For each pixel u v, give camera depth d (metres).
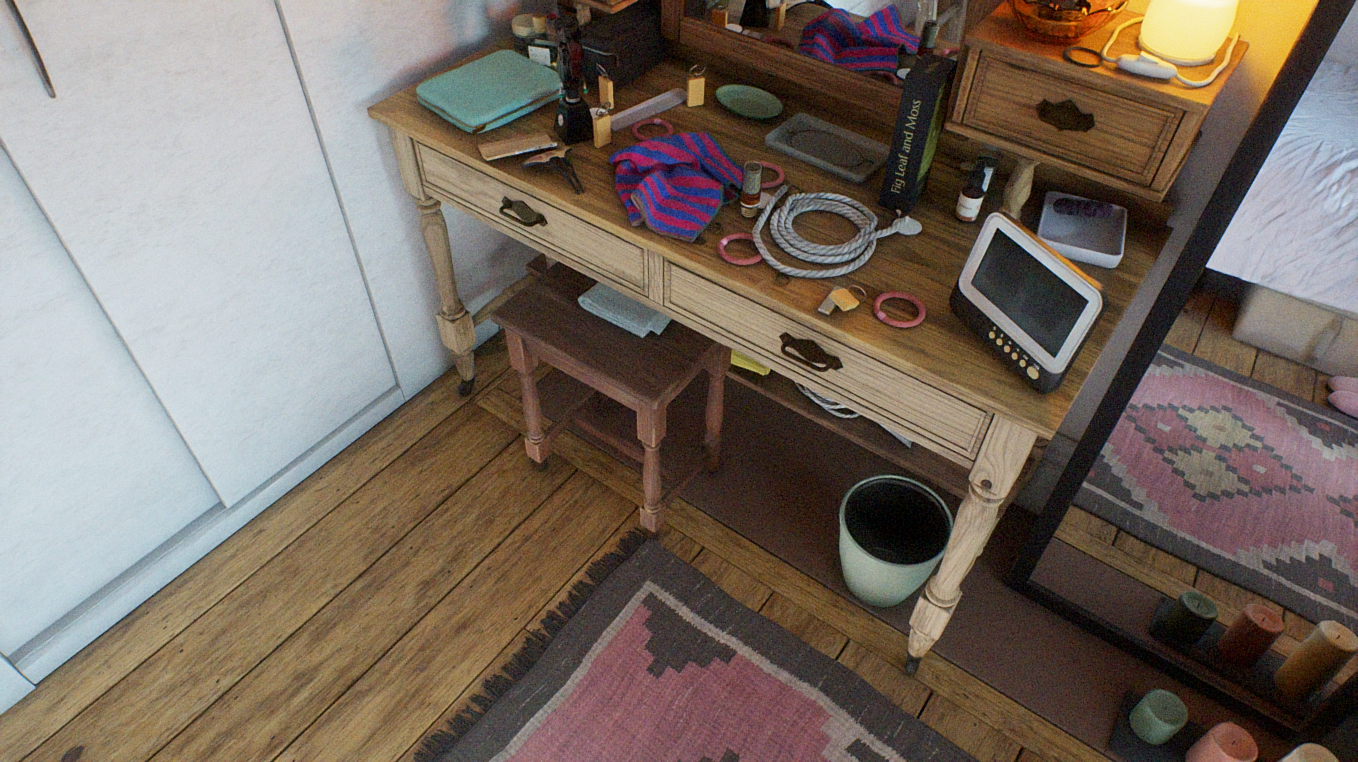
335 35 1.471
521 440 1.962
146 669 1.581
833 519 1.827
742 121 1.511
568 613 1.662
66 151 1.225
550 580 1.718
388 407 1.996
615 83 1.555
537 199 1.422
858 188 1.376
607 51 1.506
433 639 1.628
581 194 1.354
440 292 1.825
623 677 1.575
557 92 1.537
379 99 1.601
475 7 1.687
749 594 1.703
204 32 1.306
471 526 1.802
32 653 1.546
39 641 1.563
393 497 1.850
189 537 1.718
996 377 1.093
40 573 1.516
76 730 1.503
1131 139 1.085
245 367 1.638
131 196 1.326
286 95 1.460
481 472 1.899
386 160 1.676
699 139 1.425
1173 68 1.031
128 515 1.609
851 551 1.576
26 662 1.536
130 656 1.597
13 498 1.417
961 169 1.403
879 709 1.542
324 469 1.899
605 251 1.397
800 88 1.542
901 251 1.267
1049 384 1.055
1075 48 1.093
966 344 1.134
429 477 1.887
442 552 1.758
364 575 1.720
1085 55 1.084
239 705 1.537
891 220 1.318
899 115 1.233
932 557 1.636
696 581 1.713
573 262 1.466
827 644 1.633
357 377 1.890
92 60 1.201
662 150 1.348
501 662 1.599
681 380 1.479
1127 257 1.264
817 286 1.210
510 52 1.604
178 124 1.335
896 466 1.926
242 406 1.673
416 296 1.910
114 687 1.557
